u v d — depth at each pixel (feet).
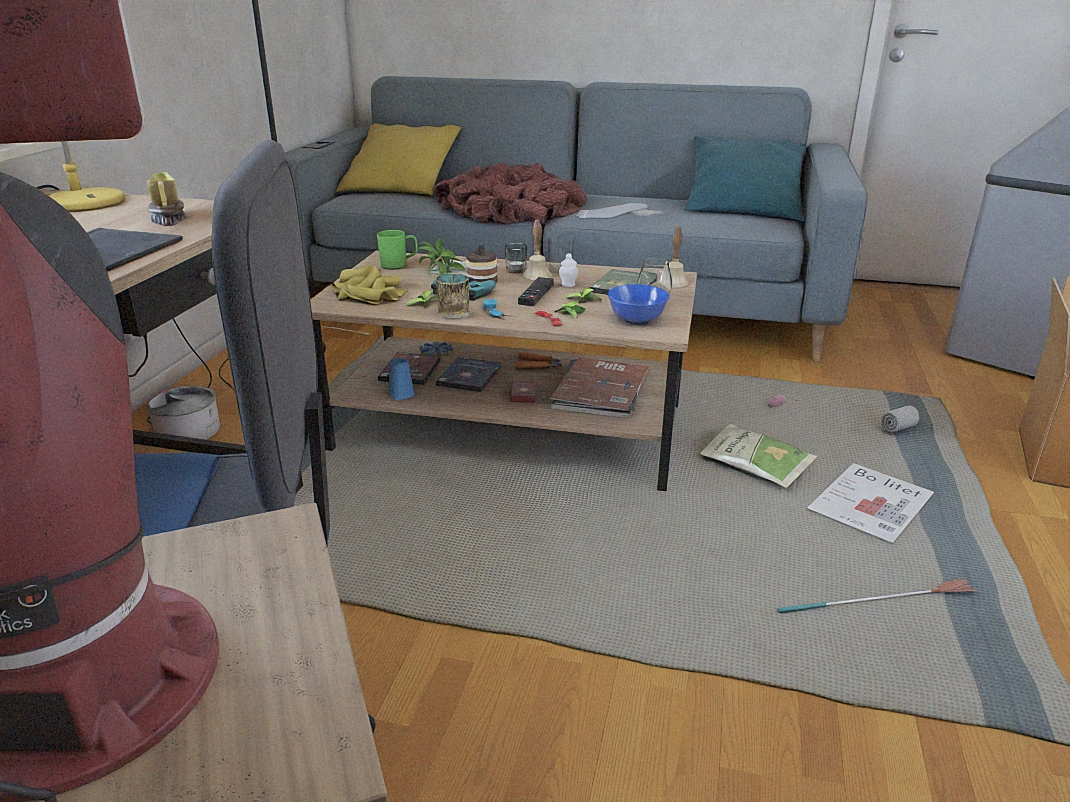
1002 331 8.764
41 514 1.662
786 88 9.676
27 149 5.733
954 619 5.420
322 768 1.822
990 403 8.240
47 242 1.720
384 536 6.229
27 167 6.597
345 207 9.704
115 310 1.841
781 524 6.371
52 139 1.566
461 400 7.194
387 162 10.155
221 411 8.075
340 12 11.287
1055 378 6.761
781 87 9.726
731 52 10.459
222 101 8.961
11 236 1.668
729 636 5.271
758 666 5.032
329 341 9.654
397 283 7.090
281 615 2.263
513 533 6.265
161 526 3.752
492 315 6.615
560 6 10.712
